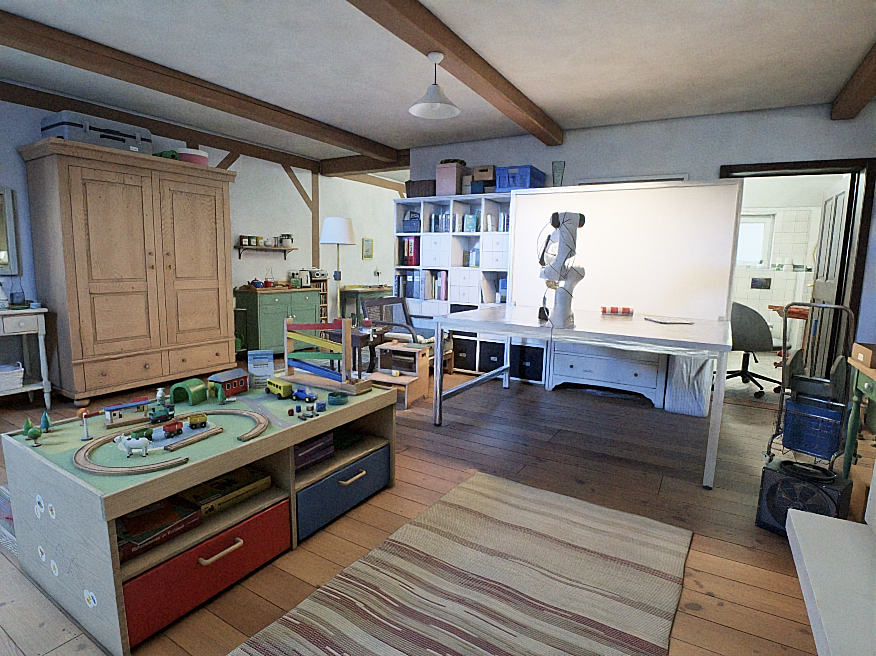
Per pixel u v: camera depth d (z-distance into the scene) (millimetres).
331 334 4058
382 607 1575
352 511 2197
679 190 3518
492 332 3051
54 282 3447
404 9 2232
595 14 2401
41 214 3447
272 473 1893
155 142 4352
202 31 2665
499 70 3166
